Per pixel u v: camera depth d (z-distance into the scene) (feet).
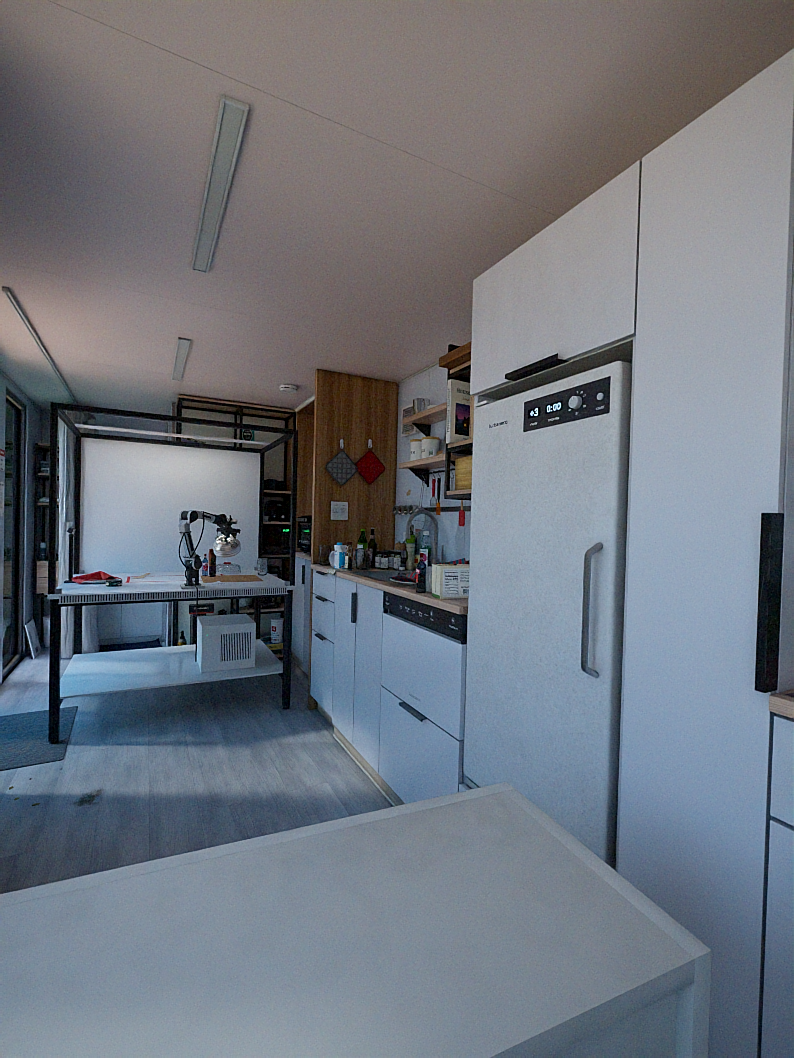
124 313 7.436
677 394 3.139
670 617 3.157
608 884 1.921
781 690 2.685
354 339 8.253
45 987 1.444
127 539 11.465
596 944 1.642
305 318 7.450
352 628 7.977
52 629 8.136
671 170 3.198
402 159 4.148
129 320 7.696
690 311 3.072
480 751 4.867
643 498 3.342
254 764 7.702
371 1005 1.415
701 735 2.971
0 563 10.802
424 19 2.993
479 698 4.895
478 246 5.411
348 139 3.946
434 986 1.478
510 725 4.476
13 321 7.854
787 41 3.071
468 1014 1.396
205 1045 1.296
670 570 3.162
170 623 13.083
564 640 3.917
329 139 3.951
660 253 3.258
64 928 1.652
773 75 2.680
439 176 4.339
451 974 1.519
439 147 4.006
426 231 5.159
